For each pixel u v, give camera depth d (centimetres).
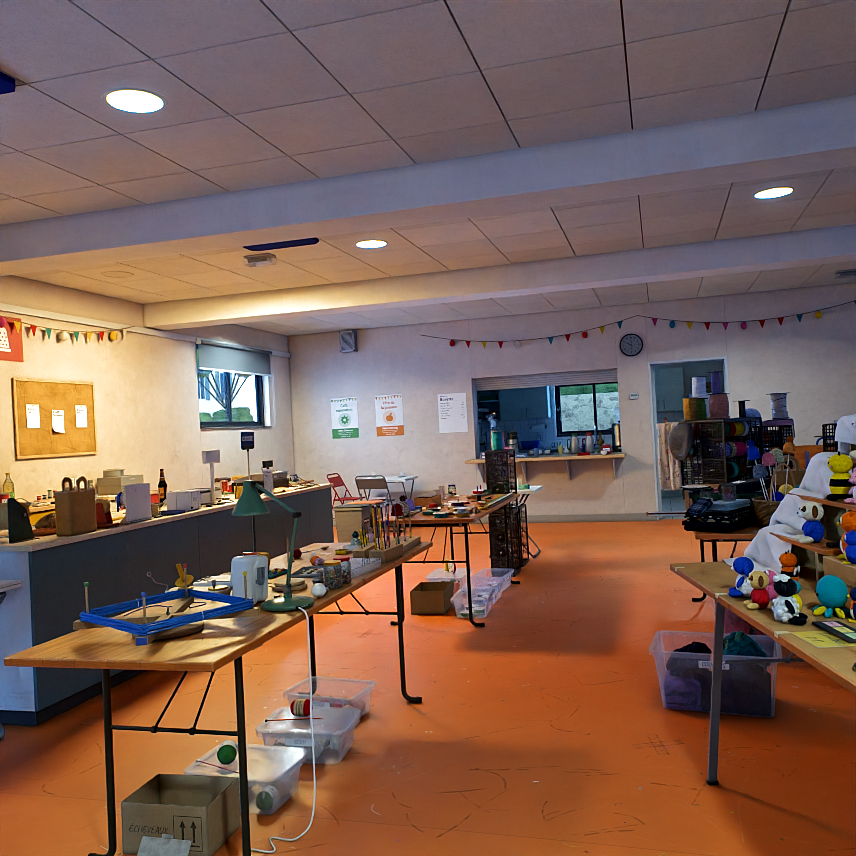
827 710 363.8
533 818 277.8
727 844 255.7
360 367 1166.6
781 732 341.4
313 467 1188.6
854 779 296.2
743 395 1021.6
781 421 564.7
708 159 413.4
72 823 294.3
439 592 585.8
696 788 294.1
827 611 231.9
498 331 1109.1
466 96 368.0
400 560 376.1
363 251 669.1
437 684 426.5
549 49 326.9
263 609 281.1
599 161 428.6
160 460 879.0
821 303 996.0
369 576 336.5
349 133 405.4
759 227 663.1
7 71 323.3
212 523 555.1
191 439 938.8
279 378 1164.9
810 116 400.1
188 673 472.8
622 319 1062.4
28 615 397.7
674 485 576.7
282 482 702.4
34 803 312.9
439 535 1017.1
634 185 437.0
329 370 1180.3
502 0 287.7
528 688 412.5
